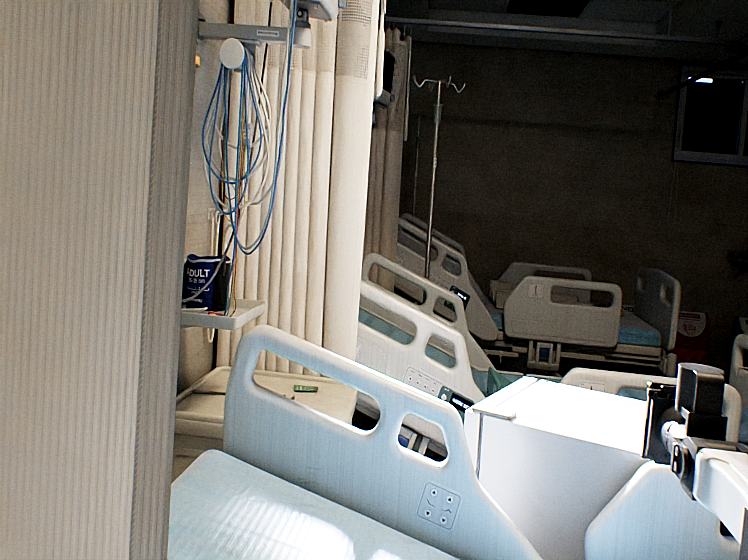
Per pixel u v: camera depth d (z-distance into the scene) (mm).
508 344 4467
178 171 479
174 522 1250
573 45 5803
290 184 2313
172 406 493
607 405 1973
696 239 6059
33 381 464
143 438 488
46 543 473
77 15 450
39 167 453
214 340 2414
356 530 1479
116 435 481
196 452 1877
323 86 2286
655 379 2498
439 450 2686
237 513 1360
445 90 6173
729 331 6091
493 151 6172
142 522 493
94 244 465
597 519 1583
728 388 2474
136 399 484
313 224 2326
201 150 2169
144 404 486
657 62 5979
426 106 6200
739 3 4305
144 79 466
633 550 1563
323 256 2345
